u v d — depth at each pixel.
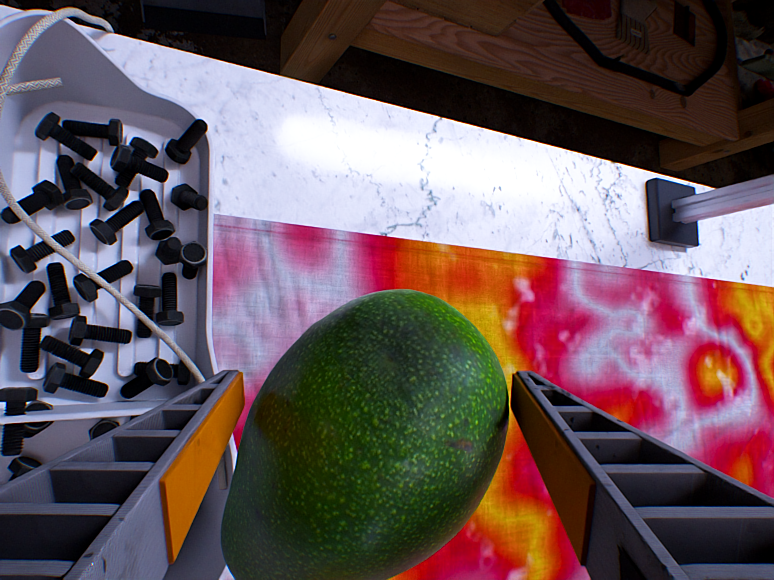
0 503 0.078
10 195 0.226
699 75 1.456
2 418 0.217
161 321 0.279
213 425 0.111
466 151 0.414
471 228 0.408
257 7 1.144
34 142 0.275
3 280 0.258
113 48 0.304
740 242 0.574
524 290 0.424
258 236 0.330
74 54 0.245
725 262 0.557
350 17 0.955
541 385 0.125
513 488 0.397
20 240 0.267
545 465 0.108
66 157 0.273
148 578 0.082
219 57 1.097
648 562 0.069
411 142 0.391
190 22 1.074
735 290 0.557
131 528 0.076
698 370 0.514
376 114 0.380
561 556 0.410
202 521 0.266
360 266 0.360
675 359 0.500
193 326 0.300
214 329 0.311
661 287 0.502
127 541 0.075
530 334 0.421
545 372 0.424
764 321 0.576
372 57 1.269
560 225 0.452
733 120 1.508
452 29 1.069
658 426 0.478
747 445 0.536
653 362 0.485
